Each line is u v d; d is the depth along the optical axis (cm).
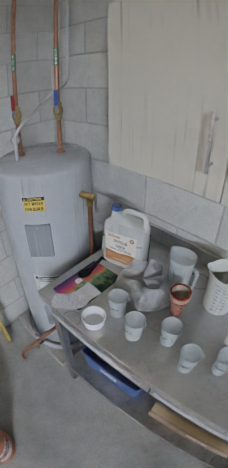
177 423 104.7
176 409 67.2
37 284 136.0
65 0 85.6
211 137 55.2
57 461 105.6
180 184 73.3
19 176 98.6
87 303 98.2
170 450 110.9
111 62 66.7
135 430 125.0
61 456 108.9
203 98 54.6
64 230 118.1
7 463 98.9
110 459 108.4
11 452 101.8
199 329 86.8
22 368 160.4
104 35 90.9
